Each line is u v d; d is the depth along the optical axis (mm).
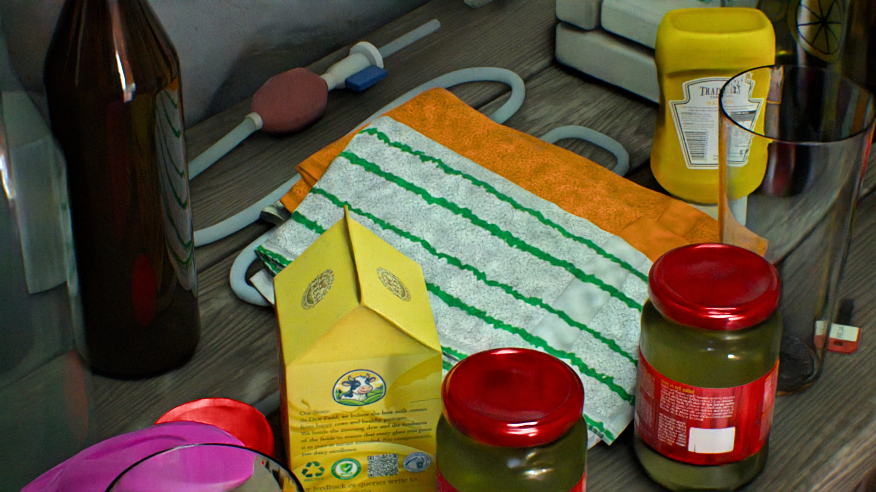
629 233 1262
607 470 1151
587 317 1198
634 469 1152
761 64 1272
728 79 1276
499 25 1580
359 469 1102
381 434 1092
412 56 1540
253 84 1502
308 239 1273
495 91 1497
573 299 1206
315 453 1092
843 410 1195
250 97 1490
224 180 1399
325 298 1070
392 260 1109
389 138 1290
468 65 1529
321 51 1547
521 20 1587
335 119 1465
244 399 1204
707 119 1292
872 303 1282
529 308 1210
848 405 1198
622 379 1181
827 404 1199
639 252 1229
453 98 1367
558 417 991
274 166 1413
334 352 1059
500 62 1532
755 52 1267
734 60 1267
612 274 1215
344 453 1095
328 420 1081
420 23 1583
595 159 1421
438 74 1518
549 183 1290
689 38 1261
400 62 1532
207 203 1375
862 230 1349
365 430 1088
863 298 1286
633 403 1174
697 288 1078
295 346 1064
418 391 1079
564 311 1203
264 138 1444
